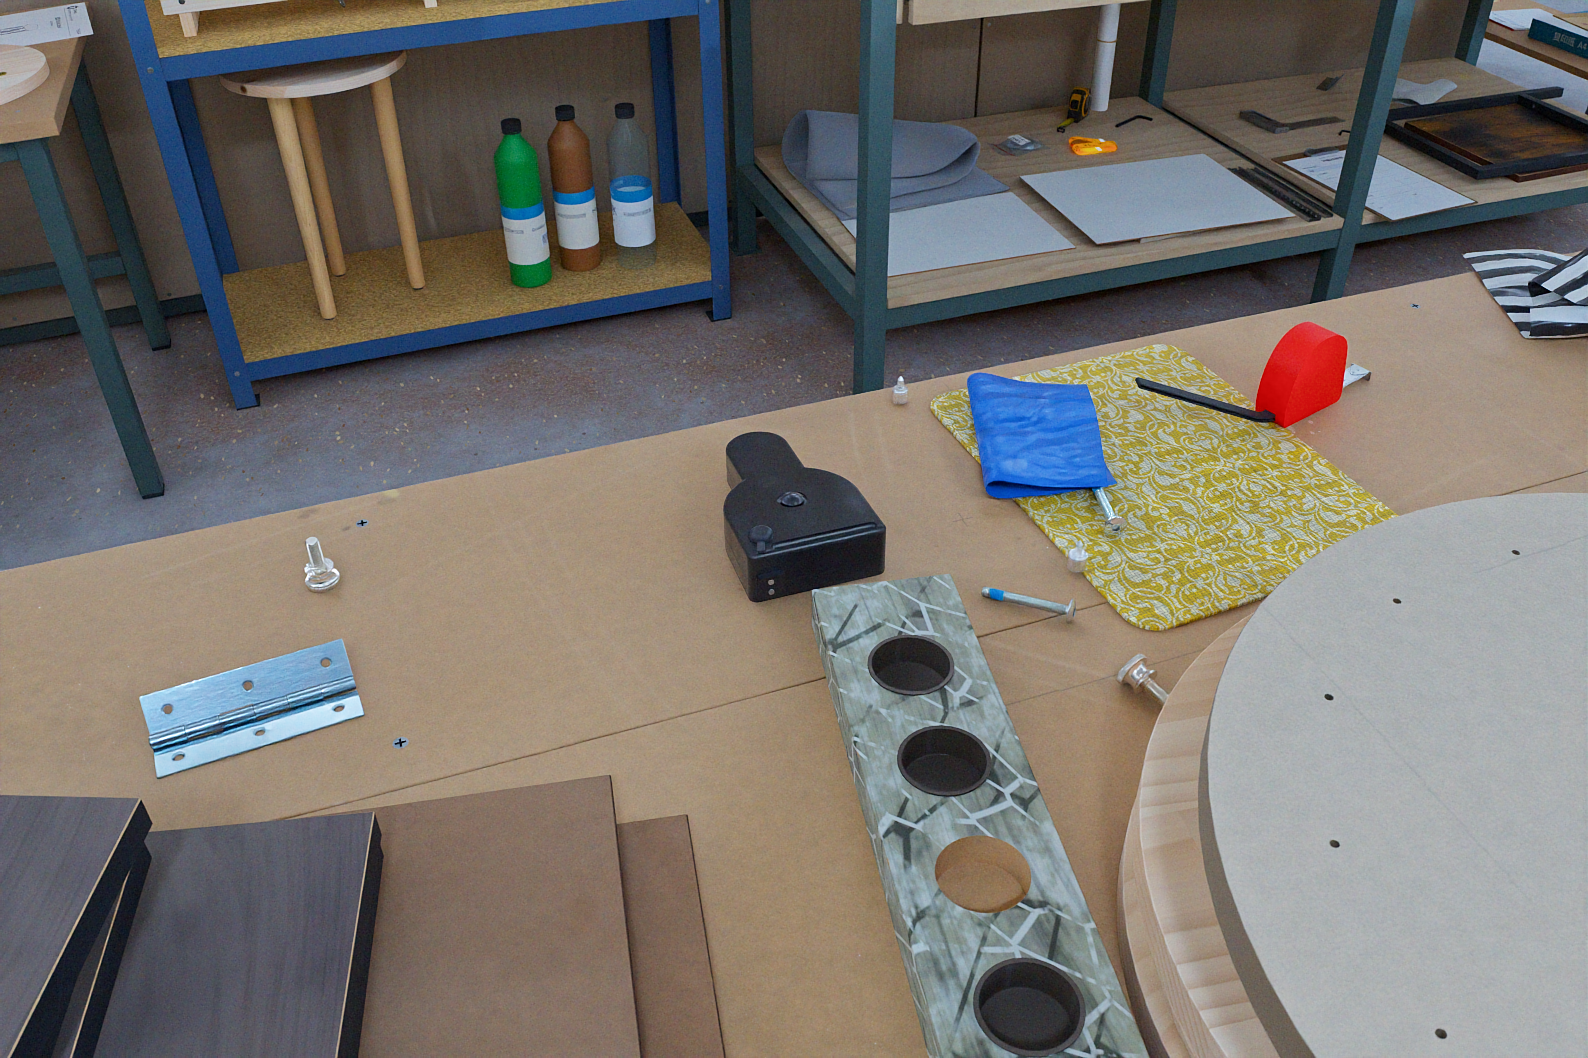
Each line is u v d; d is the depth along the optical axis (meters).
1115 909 0.554
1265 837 0.407
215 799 0.604
